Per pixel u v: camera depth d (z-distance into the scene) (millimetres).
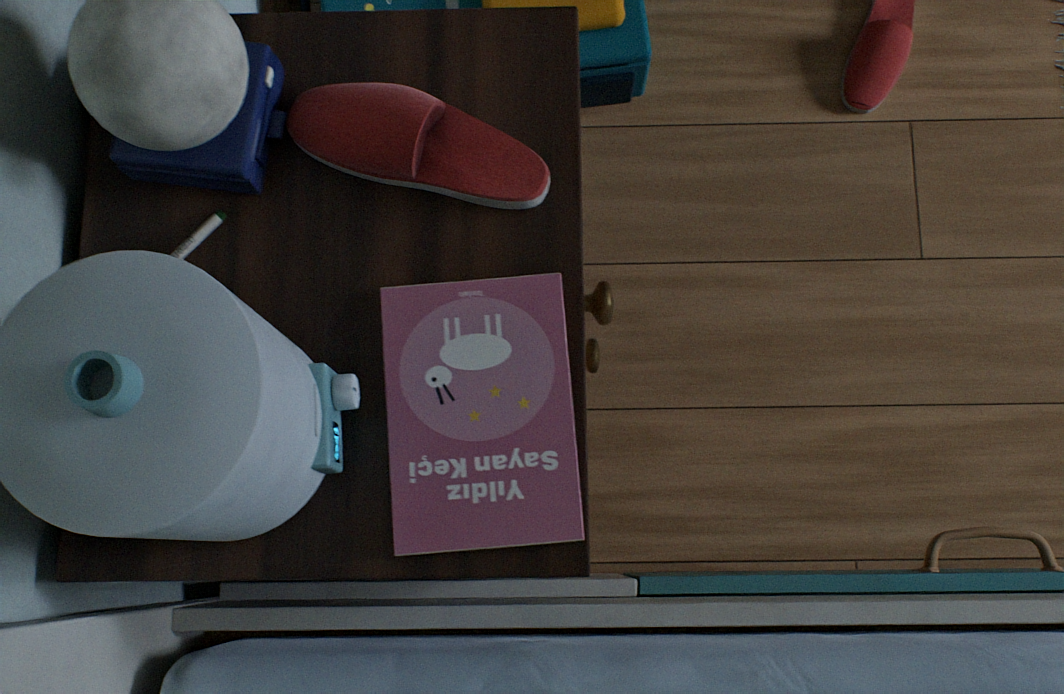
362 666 765
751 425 1263
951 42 1355
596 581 976
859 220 1311
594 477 1255
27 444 521
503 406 711
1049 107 1334
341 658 772
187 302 535
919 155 1326
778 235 1309
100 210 756
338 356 730
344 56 775
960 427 1257
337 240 747
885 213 1312
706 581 977
